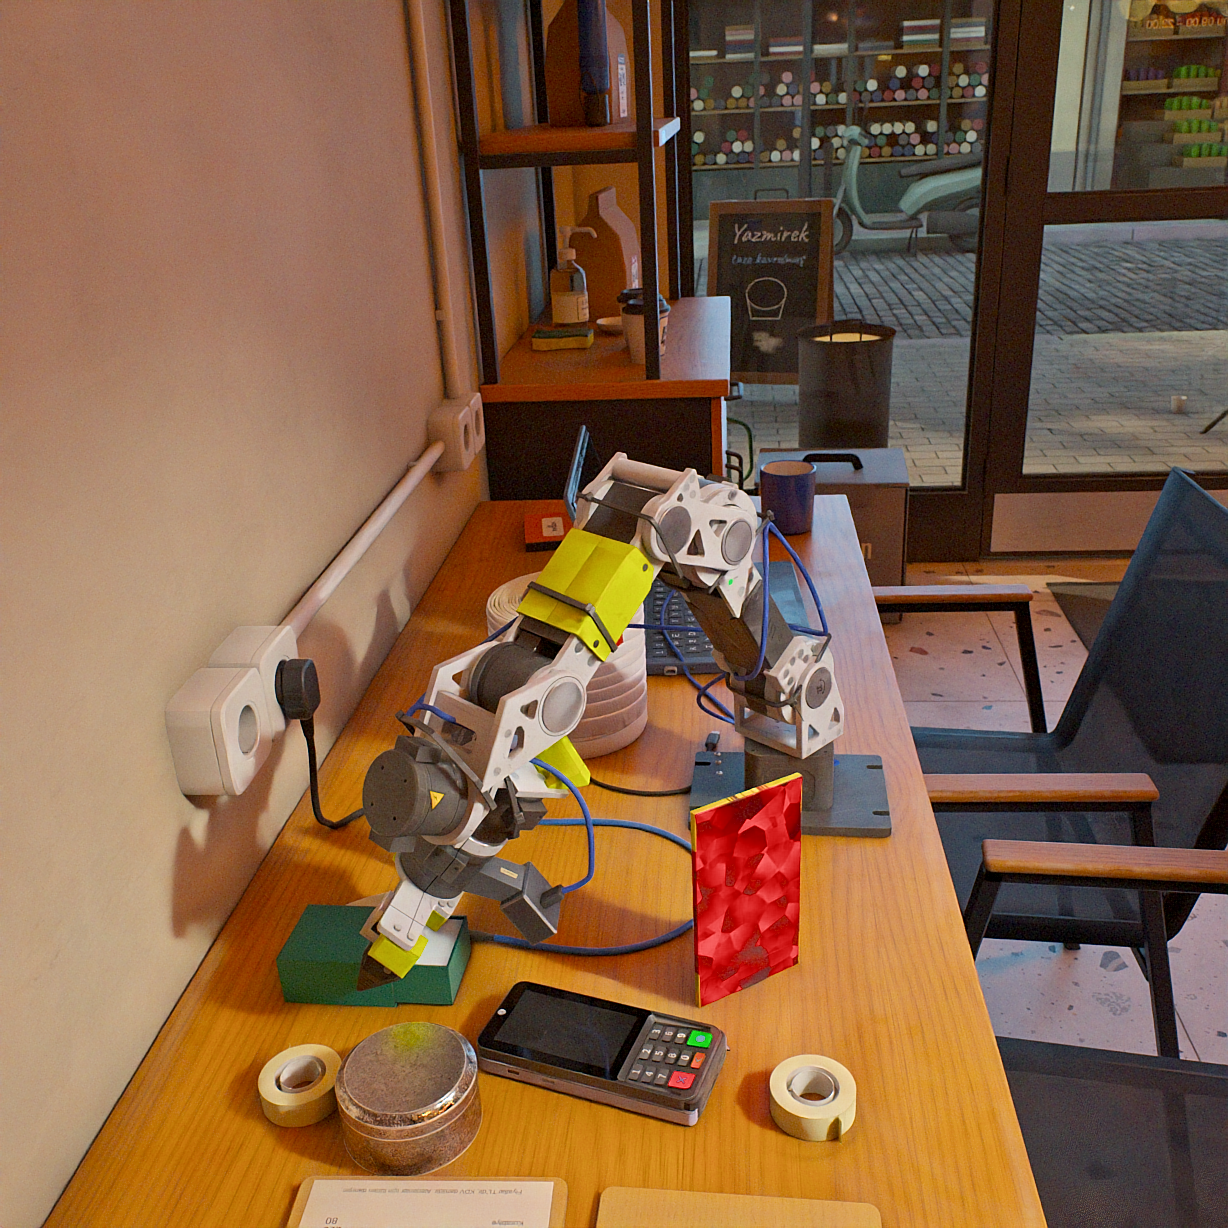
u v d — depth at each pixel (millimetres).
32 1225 728
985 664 3026
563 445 2047
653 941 944
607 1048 819
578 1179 747
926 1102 790
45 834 745
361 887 1035
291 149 1170
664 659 1383
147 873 873
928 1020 858
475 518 1925
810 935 950
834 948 934
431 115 1629
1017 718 2767
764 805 845
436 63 1747
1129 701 1647
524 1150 769
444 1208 723
